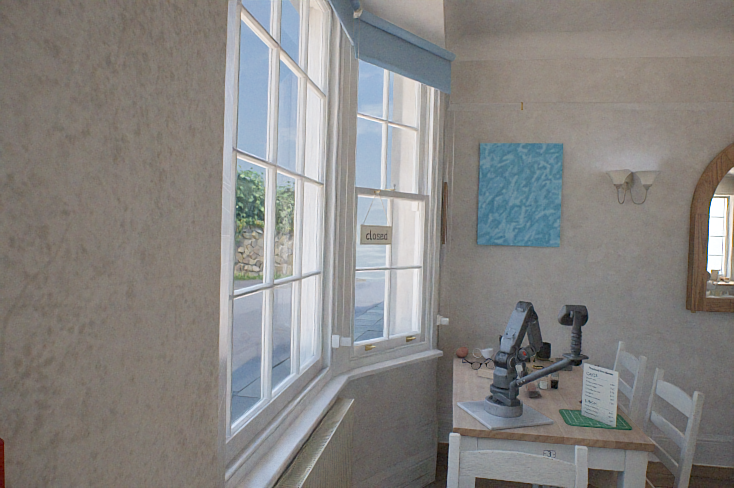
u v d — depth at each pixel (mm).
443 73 2732
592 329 3262
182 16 133
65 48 93
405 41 2504
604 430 1792
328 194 2215
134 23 113
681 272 3161
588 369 1920
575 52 3241
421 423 2803
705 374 3145
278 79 1579
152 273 124
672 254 3168
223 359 199
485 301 3379
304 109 1874
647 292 3199
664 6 2736
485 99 3355
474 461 1339
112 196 108
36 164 88
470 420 1865
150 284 123
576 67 3249
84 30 98
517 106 3302
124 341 114
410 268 2719
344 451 2005
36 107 87
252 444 1415
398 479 2640
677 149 3151
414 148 2820
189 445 144
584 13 2870
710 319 3135
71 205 96
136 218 117
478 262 3383
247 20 1364
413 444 2757
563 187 3278
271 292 1593
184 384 141
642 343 3209
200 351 149
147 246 122
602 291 3247
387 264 2605
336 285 2241
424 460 2808
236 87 1285
